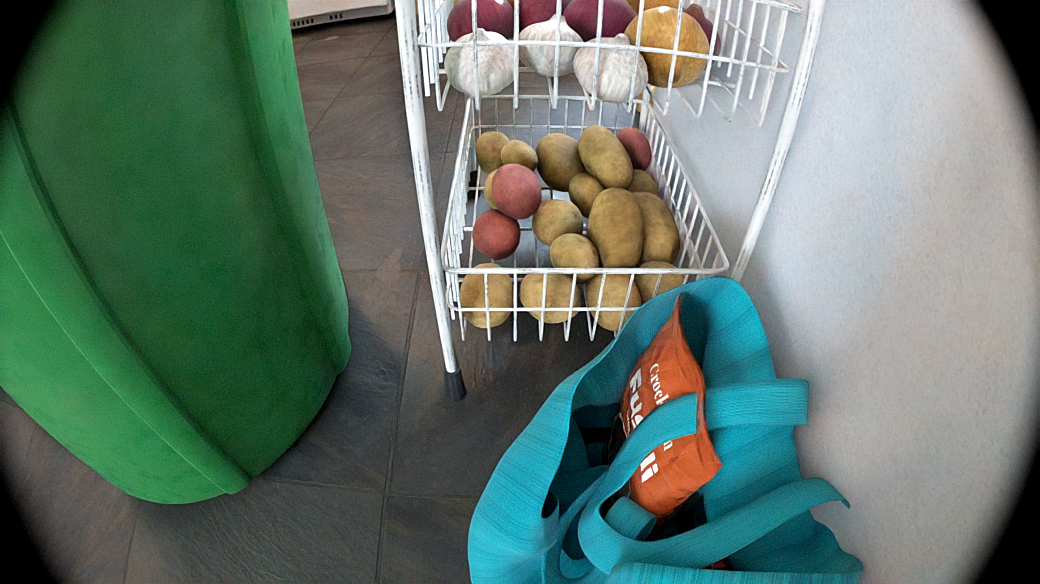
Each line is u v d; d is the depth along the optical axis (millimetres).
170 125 232
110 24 156
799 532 282
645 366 365
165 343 292
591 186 603
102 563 339
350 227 763
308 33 1703
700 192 562
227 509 430
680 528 433
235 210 317
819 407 306
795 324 350
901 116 201
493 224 550
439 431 517
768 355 317
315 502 450
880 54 206
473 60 304
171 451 345
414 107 298
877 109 223
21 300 180
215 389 353
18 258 158
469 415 532
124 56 177
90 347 226
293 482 464
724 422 280
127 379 261
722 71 460
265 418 424
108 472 336
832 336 295
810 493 256
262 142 320
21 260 160
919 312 201
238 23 247
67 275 192
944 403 172
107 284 232
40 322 198
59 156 166
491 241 545
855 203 263
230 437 391
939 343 181
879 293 241
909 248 209
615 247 510
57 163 166
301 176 382
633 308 460
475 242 558
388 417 528
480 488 471
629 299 480
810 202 322
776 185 338
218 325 334
